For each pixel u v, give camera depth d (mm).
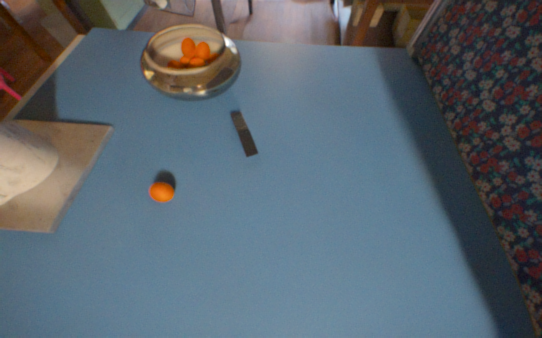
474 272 432
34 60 1916
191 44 628
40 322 375
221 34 626
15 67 1866
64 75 683
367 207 491
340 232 460
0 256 424
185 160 541
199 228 457
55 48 2006
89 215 467
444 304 403
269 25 2328
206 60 659
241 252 435
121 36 796
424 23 714
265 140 580
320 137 590
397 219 479
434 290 414
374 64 758
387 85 704
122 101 636
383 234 462
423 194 512
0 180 433
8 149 426
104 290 400
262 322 381
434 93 680
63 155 520
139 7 2203
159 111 622
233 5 2511
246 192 501
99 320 379
